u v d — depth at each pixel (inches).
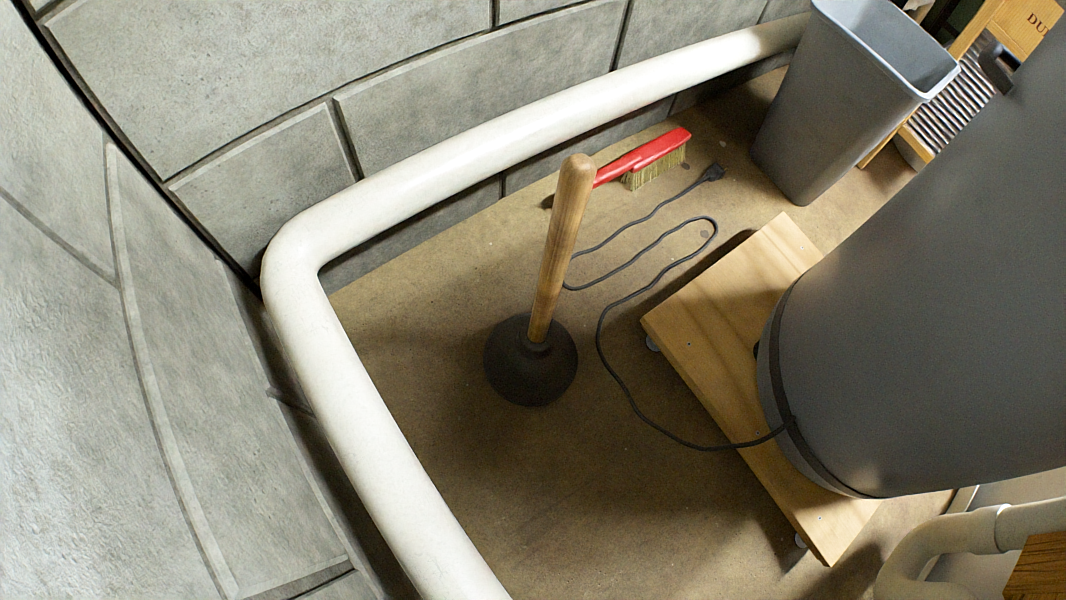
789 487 21.17
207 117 13.15
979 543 14.76
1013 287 8.18
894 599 16.44
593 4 19.99
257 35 12.09
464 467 23.44
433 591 12.00
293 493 12.34
